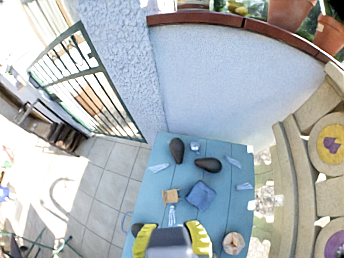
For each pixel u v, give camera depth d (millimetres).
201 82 314
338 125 81
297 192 173
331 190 76
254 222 329
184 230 50
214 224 309
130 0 131
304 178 162
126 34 208
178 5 164
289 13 75
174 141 423
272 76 205
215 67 255
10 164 1212
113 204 837
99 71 379
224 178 388
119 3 136
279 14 96
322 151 125
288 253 101
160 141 507
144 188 409
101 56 274
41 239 580
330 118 102
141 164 1007
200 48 220
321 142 131
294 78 174
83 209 815
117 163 1037
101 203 845
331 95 92
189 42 215
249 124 412
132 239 309
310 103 165
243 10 115
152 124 602
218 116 431
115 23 181
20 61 307
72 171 1039
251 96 293
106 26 186
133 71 317
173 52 249
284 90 219
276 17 107
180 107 447
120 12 156
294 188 181
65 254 543
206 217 327
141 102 455
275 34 113
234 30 156
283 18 95
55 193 905
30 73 398
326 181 96
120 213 794
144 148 1088
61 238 634
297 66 145
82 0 114
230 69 245
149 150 1070
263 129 405
